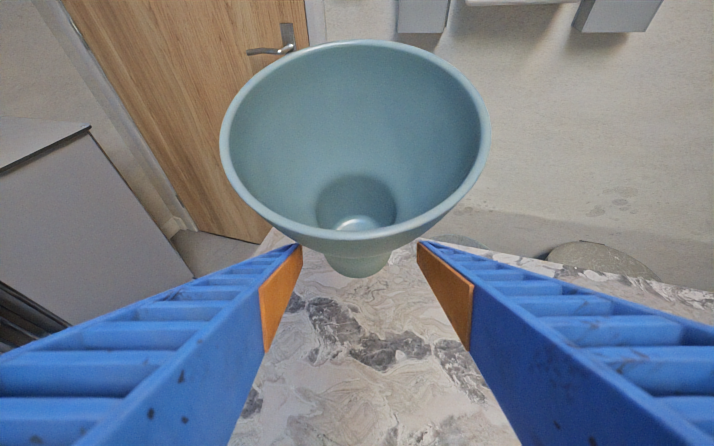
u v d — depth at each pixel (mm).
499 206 948
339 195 175
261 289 68
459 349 427
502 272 73
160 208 1624
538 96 701
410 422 364
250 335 62
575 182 814
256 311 66
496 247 1073
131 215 1023
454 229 1078
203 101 1048
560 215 899
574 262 812
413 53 110
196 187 1436
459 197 77
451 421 362
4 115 975
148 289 1139
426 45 703
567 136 740
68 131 812
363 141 149
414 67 114
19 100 1003
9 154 722
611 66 620
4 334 1077
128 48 994
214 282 75
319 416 374
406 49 111
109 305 995
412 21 623
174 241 1688
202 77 978
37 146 748
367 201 183
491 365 58
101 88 1149
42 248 787
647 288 484
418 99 121
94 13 942
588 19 533
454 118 108
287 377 412
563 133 739
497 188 905
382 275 535
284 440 357
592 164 767
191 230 1735
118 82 1118
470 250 567
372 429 360
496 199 933
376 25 708
